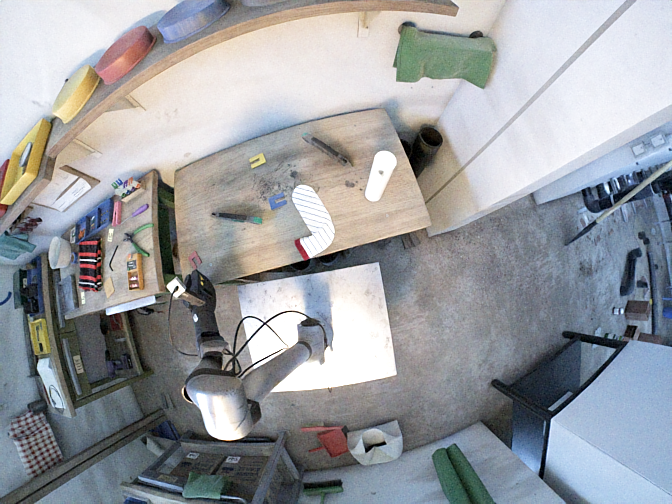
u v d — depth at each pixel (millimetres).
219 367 366
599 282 1414
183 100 447
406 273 1443
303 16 211
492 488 635
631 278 1278
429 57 428
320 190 698
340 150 715
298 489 980
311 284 690
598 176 810
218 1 173
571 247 1461
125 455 848
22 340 499
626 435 298
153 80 334
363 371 657
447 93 709
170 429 1260
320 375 655
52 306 618
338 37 416
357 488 989
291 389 648
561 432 557
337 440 1291
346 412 1327
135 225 607
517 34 308
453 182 982
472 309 1411
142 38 170
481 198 805
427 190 1289
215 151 737
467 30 393
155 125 475
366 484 1014
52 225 531
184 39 191
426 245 1465
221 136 671
